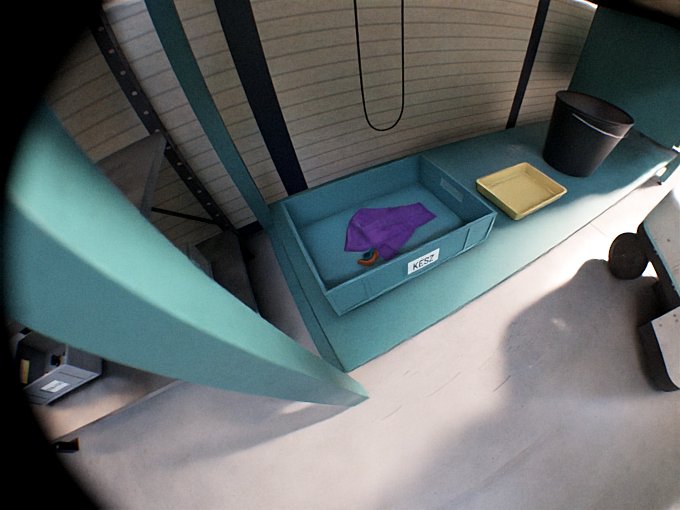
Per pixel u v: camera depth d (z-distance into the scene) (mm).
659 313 737
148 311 70
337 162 891
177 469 429
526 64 960
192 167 602
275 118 648
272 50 503
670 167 1133
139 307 66
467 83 905
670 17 548
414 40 669
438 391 609
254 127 633
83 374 383
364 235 610
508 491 459
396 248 600
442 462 505
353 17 534
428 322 519
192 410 529
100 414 370
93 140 378
